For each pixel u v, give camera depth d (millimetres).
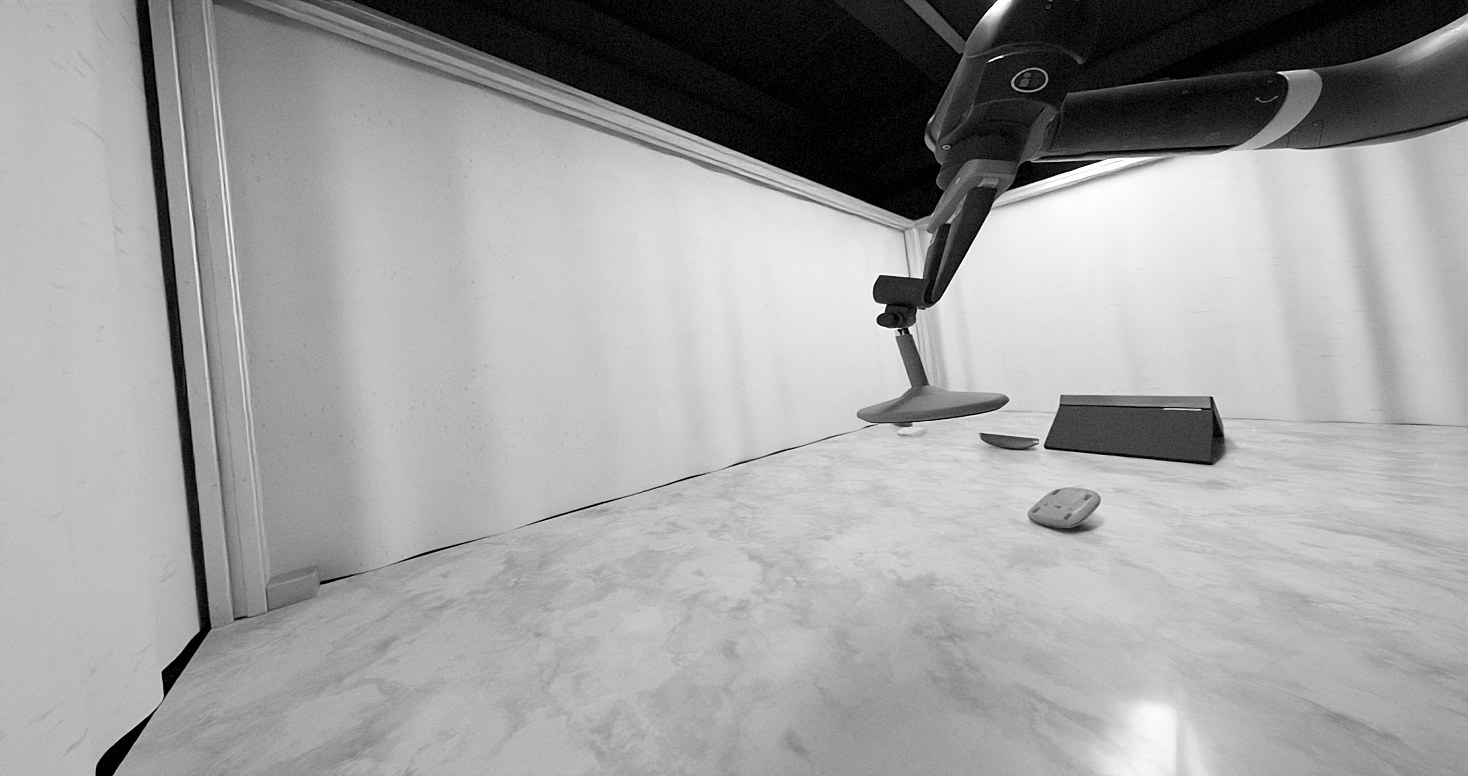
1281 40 1461
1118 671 296
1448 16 1241
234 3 524
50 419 256
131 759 280
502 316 684
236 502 452
